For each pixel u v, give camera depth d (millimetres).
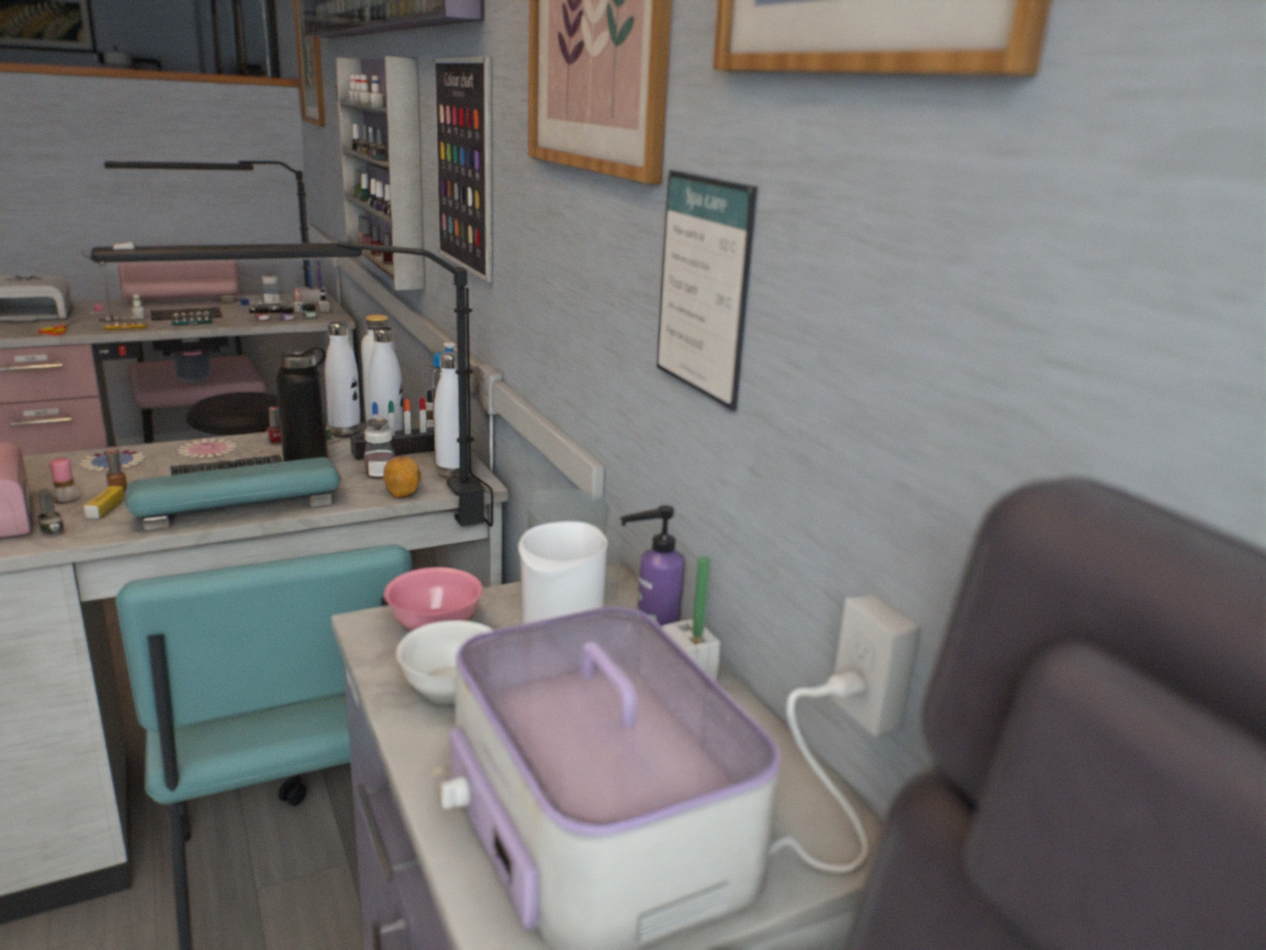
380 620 1330
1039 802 512
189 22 8209
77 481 1869
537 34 1561
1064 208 728
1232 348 627
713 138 1153
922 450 897
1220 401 638
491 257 1933
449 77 2008
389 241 2555
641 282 1367
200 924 1838
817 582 1073
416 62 2245
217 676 1463
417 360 2606
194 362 3198
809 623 1096
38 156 3498
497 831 880
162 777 1542
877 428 950
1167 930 449
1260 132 595
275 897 1908
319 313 3289
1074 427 744
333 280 3633
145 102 3587
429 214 2321
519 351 1863
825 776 974
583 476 1589
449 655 1228
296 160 3888
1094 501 591
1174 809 448
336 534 1857
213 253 1663
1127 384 698
